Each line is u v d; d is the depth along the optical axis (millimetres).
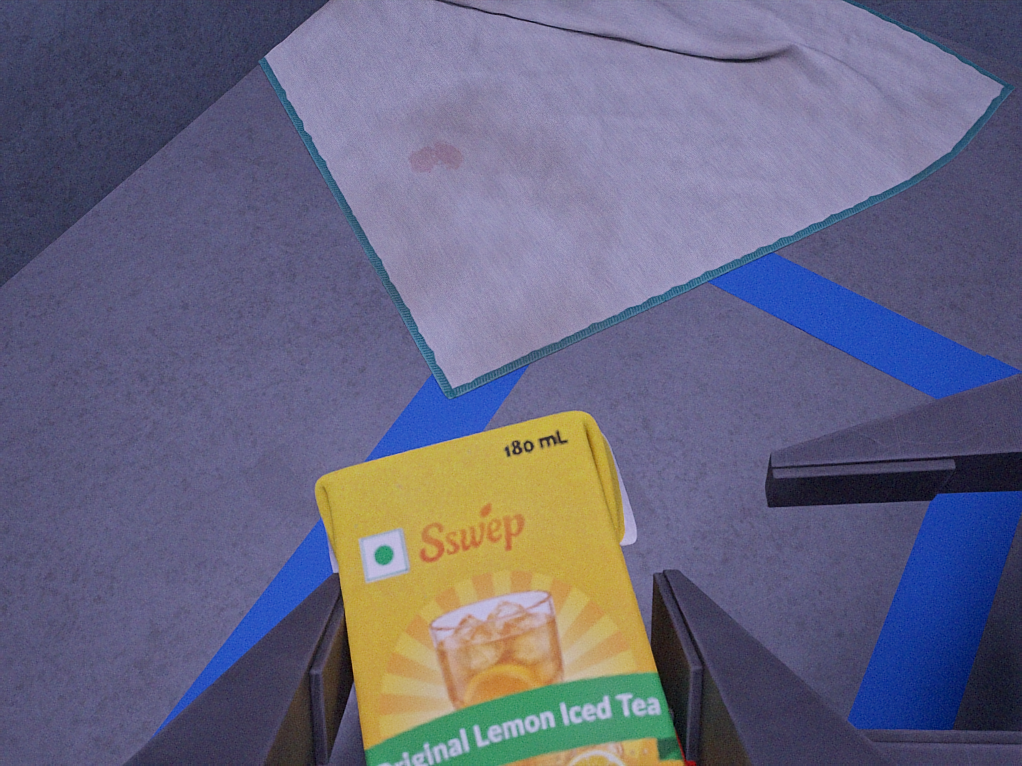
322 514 151
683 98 469
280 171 433
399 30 488
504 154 443
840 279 412
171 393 367
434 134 448
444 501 144
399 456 148
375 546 142
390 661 134
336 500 146
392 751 129
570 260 410
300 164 436
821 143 456
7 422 357
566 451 146
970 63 493
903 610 332
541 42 487
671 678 136
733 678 116
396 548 142
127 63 508
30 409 361
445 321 390
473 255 409
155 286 395
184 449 354
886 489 151
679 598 141
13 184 480
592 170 439
